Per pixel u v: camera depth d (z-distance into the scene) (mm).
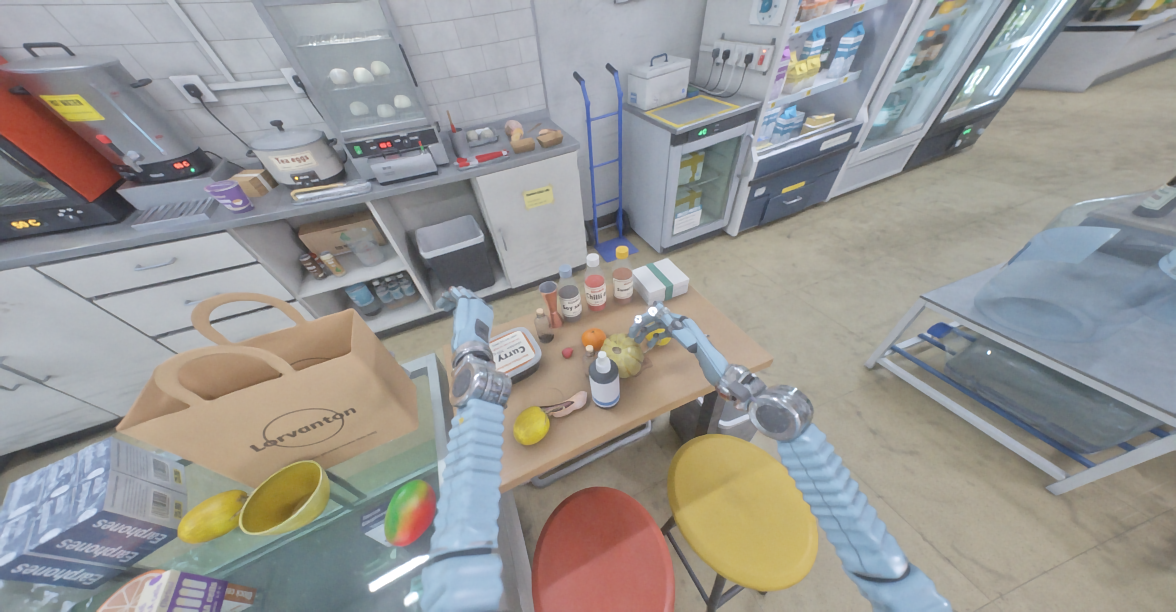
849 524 497
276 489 644
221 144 1797
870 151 2585
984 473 1432
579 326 898
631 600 742
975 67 2474
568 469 1285
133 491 630
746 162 2190
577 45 2085
